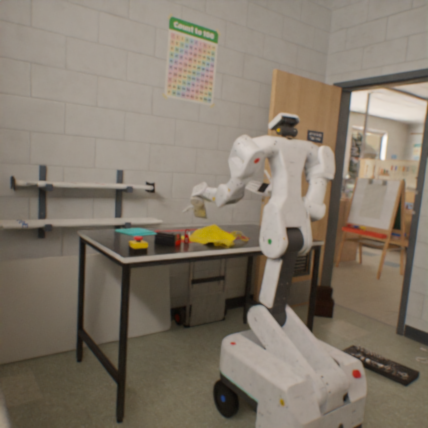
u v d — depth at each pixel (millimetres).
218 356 2599
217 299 3125
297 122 1913
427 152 2972
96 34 2505
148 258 1824
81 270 2324
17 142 2335
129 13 2609
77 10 2421
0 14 2196
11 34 2239
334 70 3677
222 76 3097
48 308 2456
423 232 3018
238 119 3241
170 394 2135
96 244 2047
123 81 2649
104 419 1892
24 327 2374
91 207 2645
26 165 2381
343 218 5577
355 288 4398
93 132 2582
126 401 2045
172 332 2917
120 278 2734
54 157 2466
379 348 2897
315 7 3557
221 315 3179
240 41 3143
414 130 11485
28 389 2088
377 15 3311
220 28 3020
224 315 3247
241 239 2370
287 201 1856
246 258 3512
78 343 2378
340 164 3820
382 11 3273
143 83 2730
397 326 3186
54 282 2483
